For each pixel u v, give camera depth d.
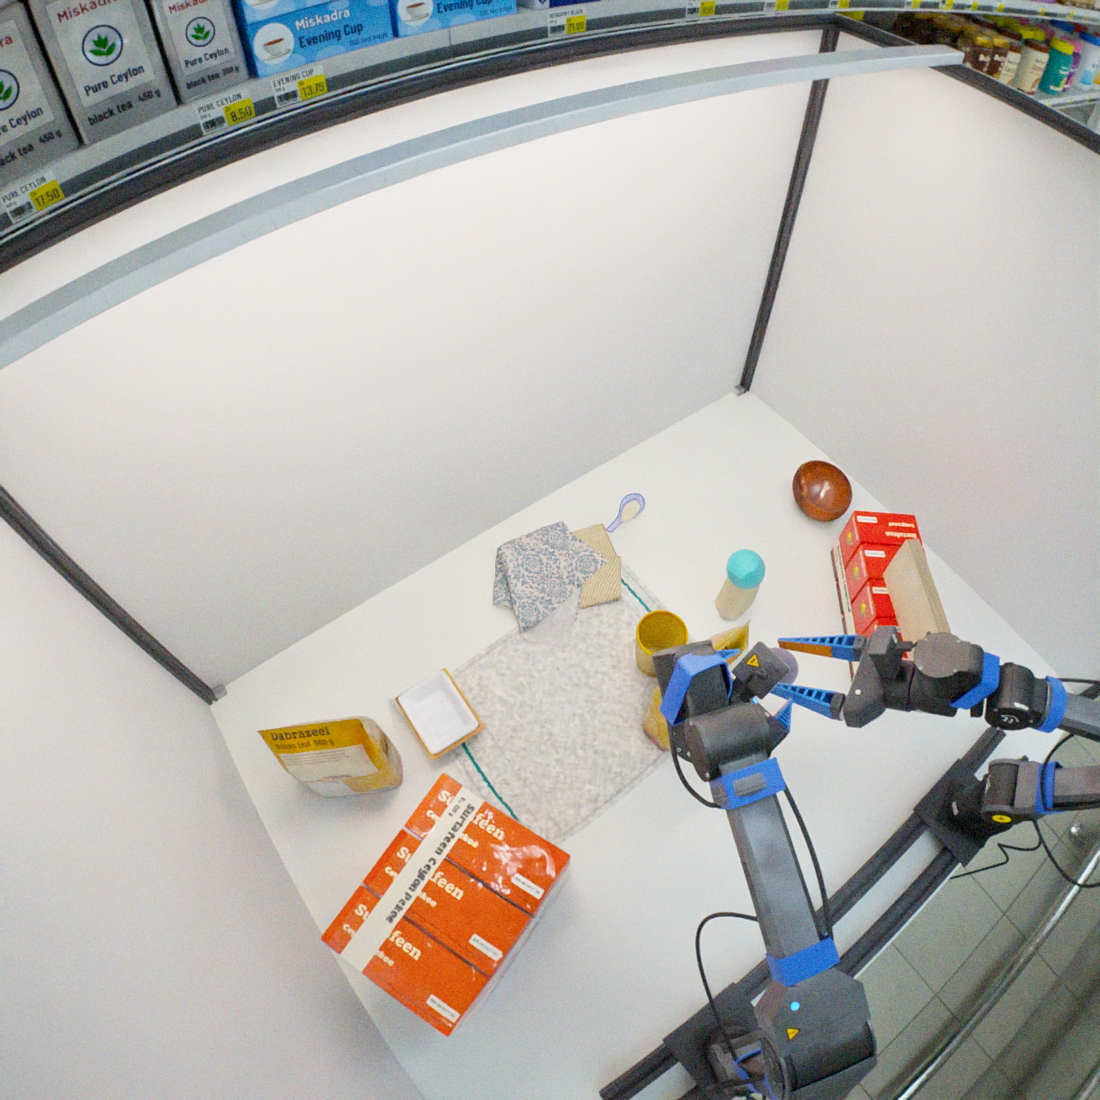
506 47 0.718
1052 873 1.492
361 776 0.893
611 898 0.907
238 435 0.763
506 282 0.856
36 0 0.399
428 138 0.443
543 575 1.193
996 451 0.995
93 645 0.693
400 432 0.938
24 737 0.439
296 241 0.634
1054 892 1.463
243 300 0.644
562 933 0.880
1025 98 0.638
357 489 0.965
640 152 0.816
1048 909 1.439
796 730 1.043
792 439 1.388
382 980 0.617
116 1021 0.333
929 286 0.947
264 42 0.570
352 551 1.058
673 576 1.204
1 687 0.442
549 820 0.967
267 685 1.087
